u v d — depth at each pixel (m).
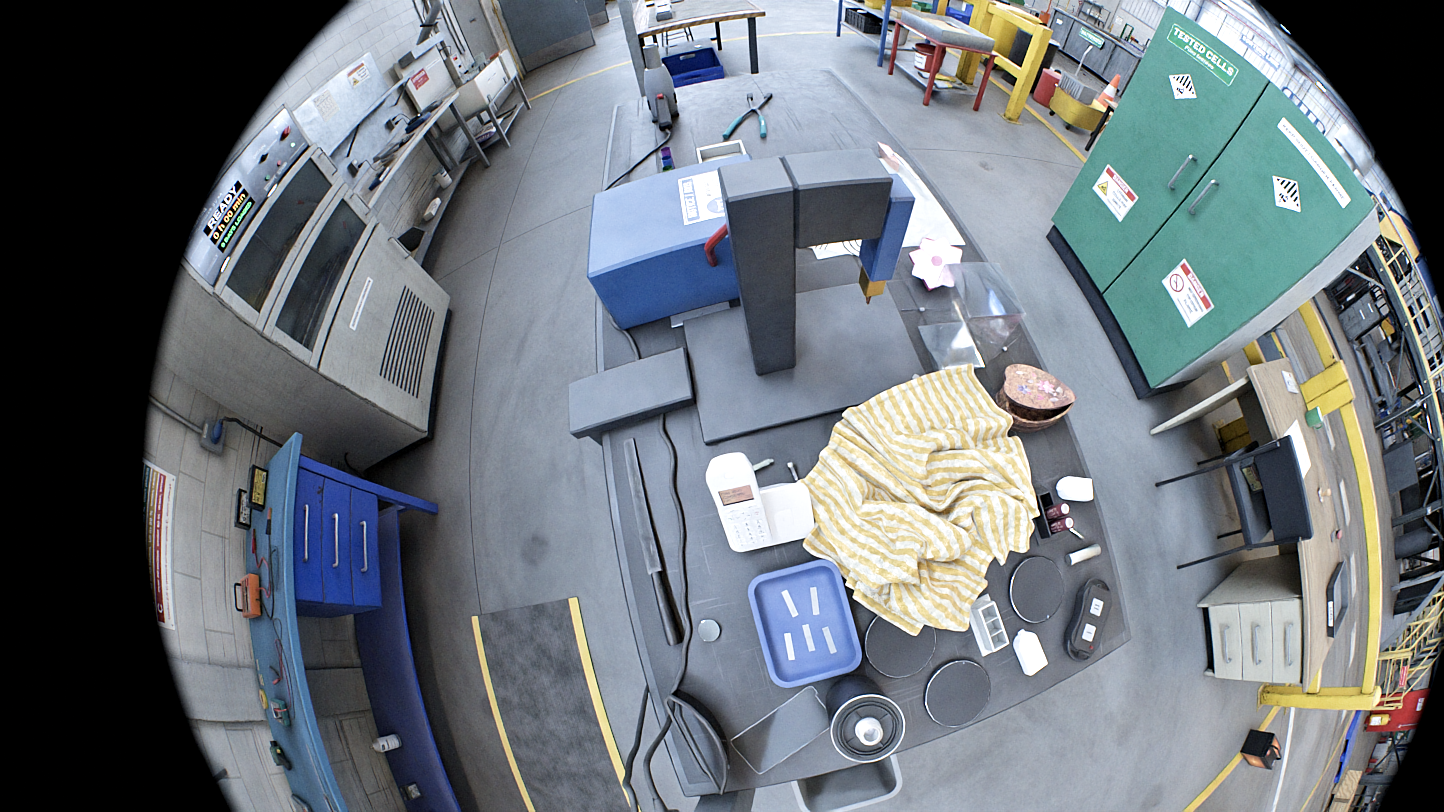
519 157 2.136
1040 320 1.705
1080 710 1.274
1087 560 0.541
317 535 0.679
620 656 1.325
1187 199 0.847
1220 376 1.709
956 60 2.697
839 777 1.033
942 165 2.003
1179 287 1.103
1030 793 1.188
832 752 0.476
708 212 0.505
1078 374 1.638
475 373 1.605
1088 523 0.555
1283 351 1.586
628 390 0.564
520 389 1.579
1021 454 0.561
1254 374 0.857
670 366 0.573
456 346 1.651
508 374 1.600
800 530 0.531
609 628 1.349
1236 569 1.388
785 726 0.484
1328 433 1.706
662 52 2.311
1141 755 1.192
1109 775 1.181
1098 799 1.151
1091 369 1.649
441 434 1.525
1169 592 1.387
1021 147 2.158
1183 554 1.430
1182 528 1.462
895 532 0.505
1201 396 1.656
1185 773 1.129
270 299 0.373
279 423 0.701
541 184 1.987
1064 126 2.387
